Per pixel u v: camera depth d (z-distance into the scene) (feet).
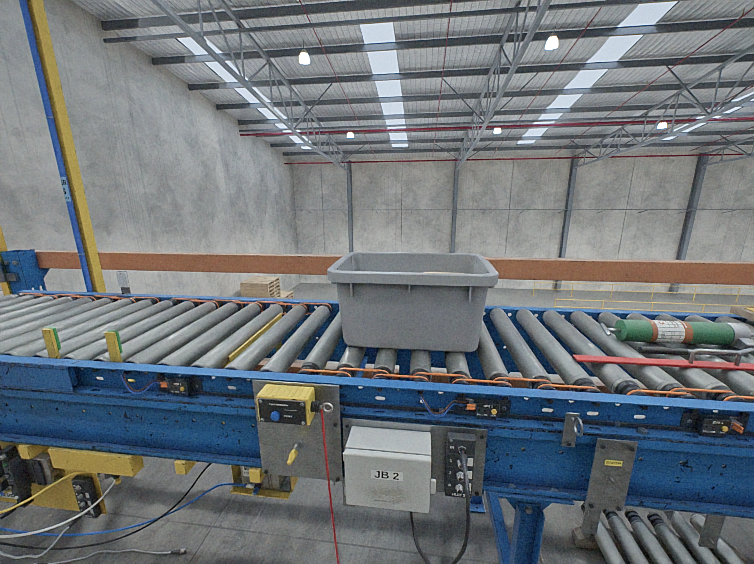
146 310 3.785
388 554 3.918
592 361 2.525
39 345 2.956
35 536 4.156
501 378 2.343
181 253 4.855
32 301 4.149
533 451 2.335
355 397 2.418
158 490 4.793
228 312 3.835
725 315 3.529
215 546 4.022
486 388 2.237
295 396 2.158
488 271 2.600
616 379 2.342
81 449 2.787
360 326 2.734
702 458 2.186
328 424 2.332
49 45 3.974
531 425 2.218
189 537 4.130
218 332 3.205
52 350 2.714
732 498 2.229
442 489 2.344
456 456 2.184
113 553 3.951
